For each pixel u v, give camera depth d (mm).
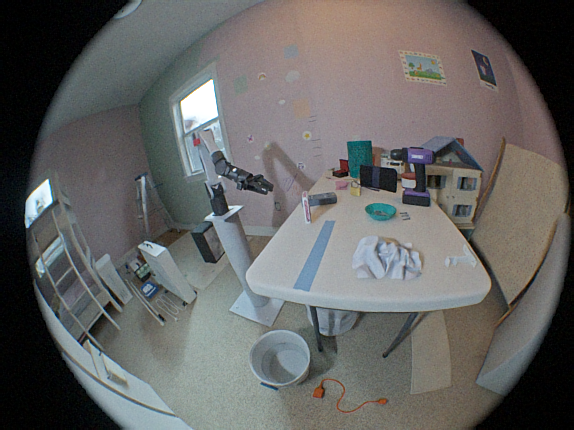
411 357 552
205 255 1614
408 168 1039
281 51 989
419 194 521
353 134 1208
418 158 471
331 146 1315
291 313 1017
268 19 797
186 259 1768
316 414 406
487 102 528
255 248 1803
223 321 987
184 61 1178
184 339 816
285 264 396
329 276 338
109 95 839
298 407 452
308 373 623
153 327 858
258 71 1137
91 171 1140
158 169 2224
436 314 710
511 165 506
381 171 696
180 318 988
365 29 682
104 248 1455
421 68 712
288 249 450
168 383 465
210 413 366
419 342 607
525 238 341
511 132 479
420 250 339
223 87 1292
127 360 473
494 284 618
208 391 500
